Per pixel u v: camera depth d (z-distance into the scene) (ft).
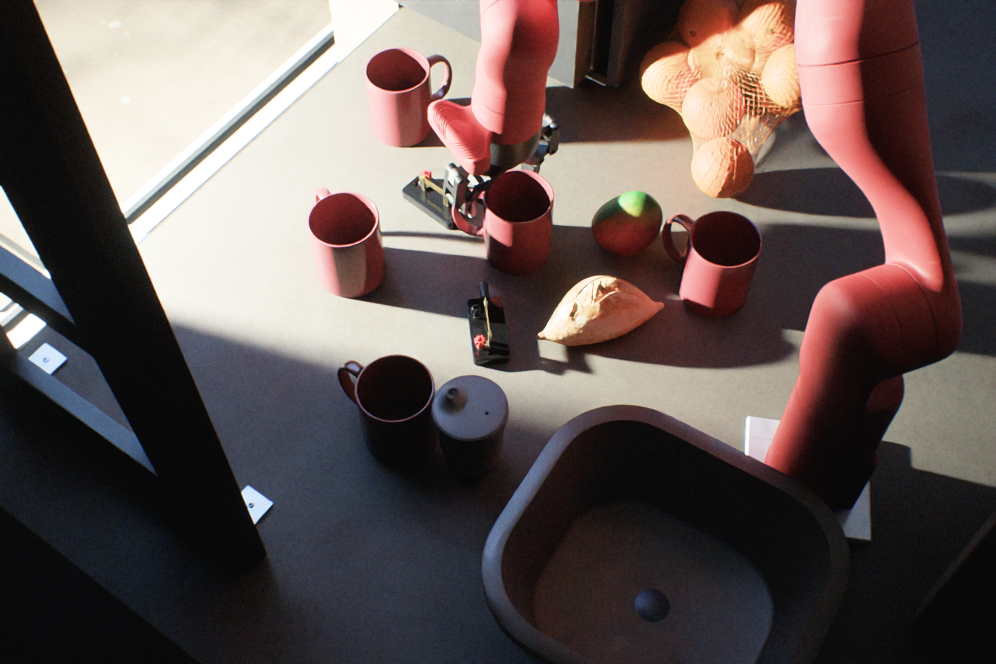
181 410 2.987
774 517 3.658
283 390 4.253
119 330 2.772
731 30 4.563
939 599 3.469
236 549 3.750
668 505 3.912
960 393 4.205
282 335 4.389
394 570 3.857
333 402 4.221
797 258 4.557
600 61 4.879
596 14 4.626
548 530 3.765
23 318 5.249
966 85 5.072
